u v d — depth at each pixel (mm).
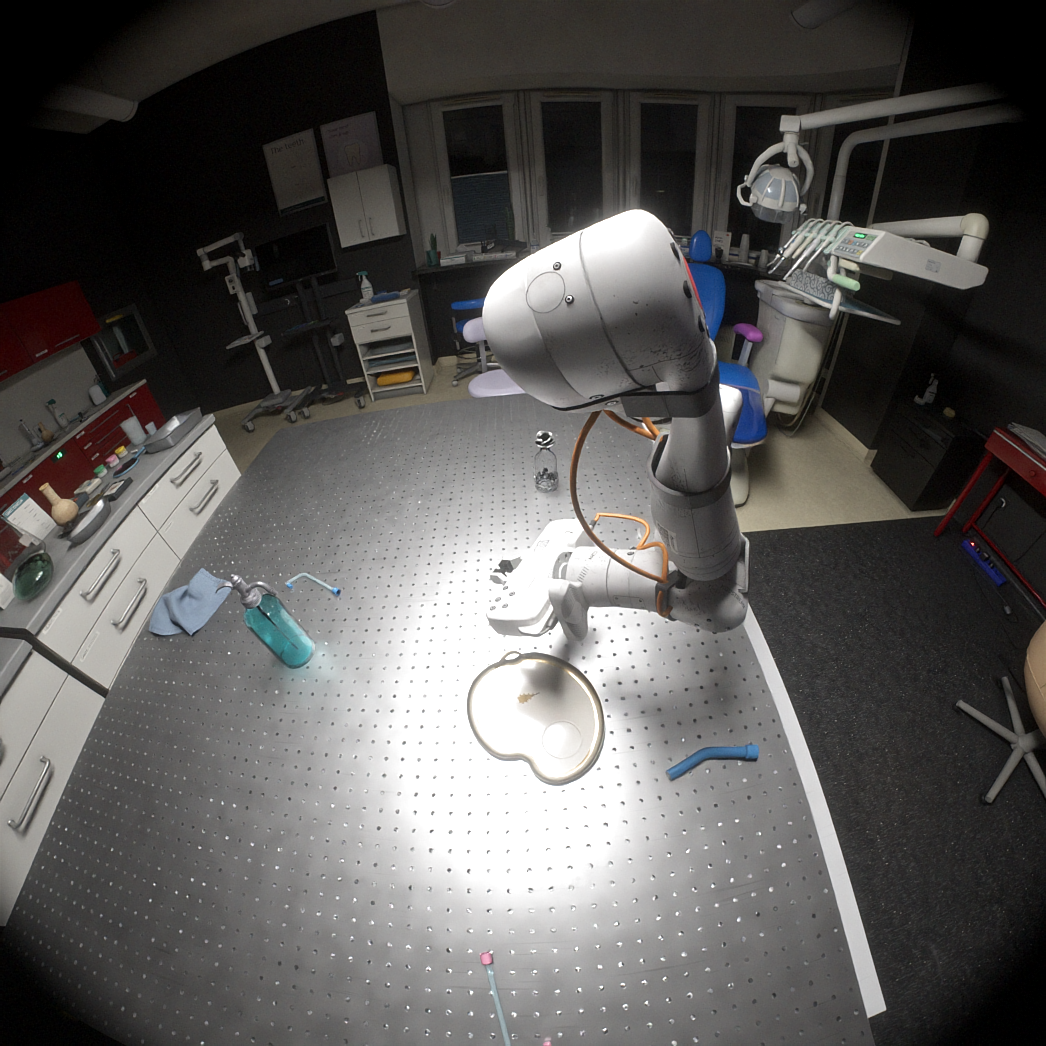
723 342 3061
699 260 2106
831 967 244
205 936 294
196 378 3209
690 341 159
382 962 304
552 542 550
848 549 1636
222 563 817
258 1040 217
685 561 321
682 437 227
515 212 2802
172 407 3015
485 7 1383
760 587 1539
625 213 145
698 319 159
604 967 297
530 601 464
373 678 596
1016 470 1062
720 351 3125
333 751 507
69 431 1650
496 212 2800
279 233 2415
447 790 468
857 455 2216
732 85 1679
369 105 1817
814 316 1523
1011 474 1287
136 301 2353
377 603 707
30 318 1301
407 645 639
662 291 142
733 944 293
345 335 3161
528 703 548
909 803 817
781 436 2412
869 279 1727
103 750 466
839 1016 205
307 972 285
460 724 537
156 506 969
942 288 1295
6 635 540
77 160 1400
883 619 1331
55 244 1468
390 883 377
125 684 573
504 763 493
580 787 462
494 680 578
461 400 1310
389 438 1159
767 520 1827
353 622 678
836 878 318
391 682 590
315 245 2262
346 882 374
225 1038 211
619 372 179
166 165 1770
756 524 1812
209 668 609
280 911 336
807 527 1769
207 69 1364
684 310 150
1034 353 1030
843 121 658
